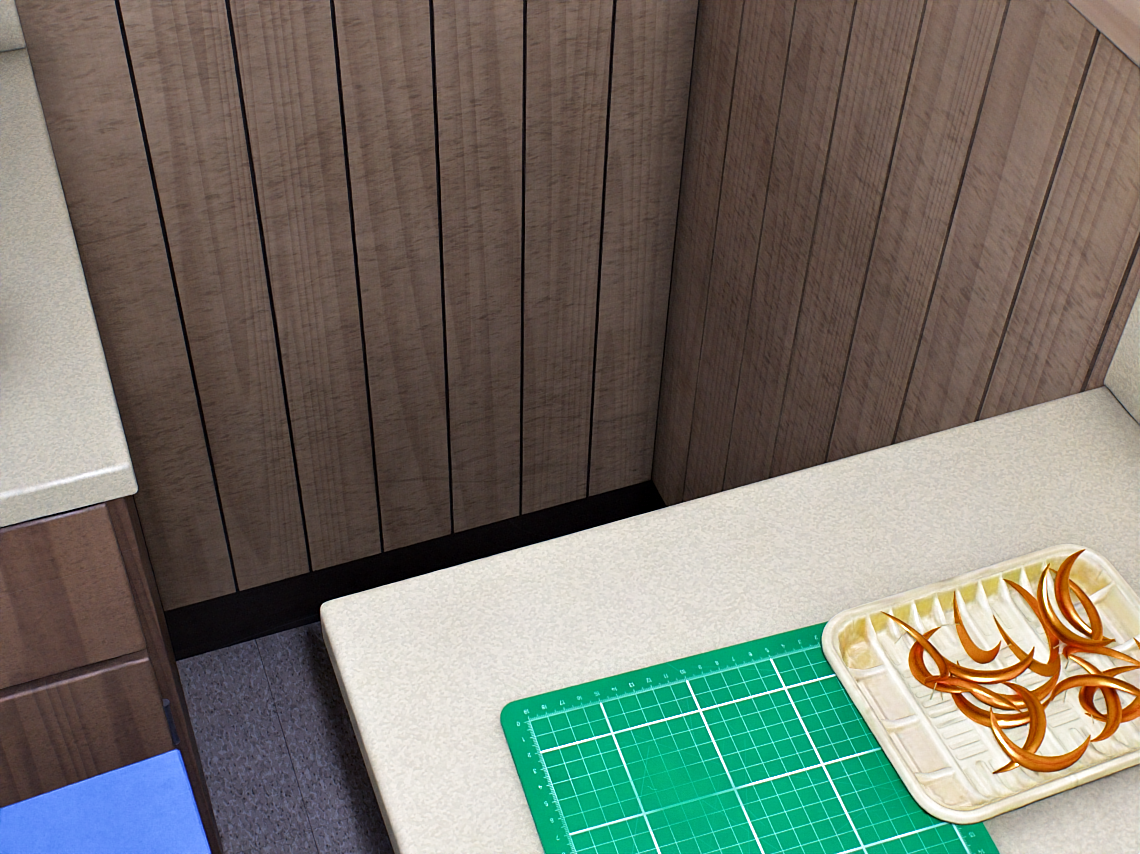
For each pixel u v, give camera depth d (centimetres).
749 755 82.2
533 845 78.6
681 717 83.7
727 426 175.0
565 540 92.4
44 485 96.9
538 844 78.6
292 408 172.6
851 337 140.8
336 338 167.7
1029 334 113.5
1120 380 101.0
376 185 155.4
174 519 177.9
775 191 148.3
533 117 156.6
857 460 97.6
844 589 90.5
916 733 83.2
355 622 87.8
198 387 165.4
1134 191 98.4
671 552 92.0
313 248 158.0
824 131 135.9
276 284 159.5
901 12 119.3
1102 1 94.6
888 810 80.2
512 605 89.0
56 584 105.2
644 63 157.0
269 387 169.1
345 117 148.4
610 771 81.3
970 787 80.5
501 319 174.8
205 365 163.6
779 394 159.1
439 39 146.2
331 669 195.6
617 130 161.8
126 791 81.3
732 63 150.5
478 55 149.0
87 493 98.6
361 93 147.2
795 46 137.2
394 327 169.7
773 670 86.0
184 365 162.5
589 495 203.1
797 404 155.4
